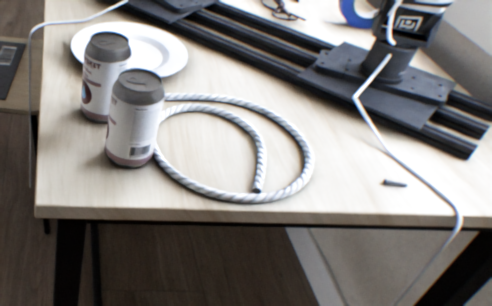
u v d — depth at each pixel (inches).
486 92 36.06
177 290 56.68
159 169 26.51
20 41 61.24
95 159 26.82
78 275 29.72
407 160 28.35
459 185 26.97
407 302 43.38
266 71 34.84
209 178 26.21
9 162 71.45
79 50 34.44
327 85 32.03
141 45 36.45
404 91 31.39
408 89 31.46
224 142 28.62
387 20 30.47
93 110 28.49
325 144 29.04
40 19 106.60
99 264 57.45
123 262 59.22
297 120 30.72
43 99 30.82
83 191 24.92
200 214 24.72
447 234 39.24
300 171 27.07
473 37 36.55
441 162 28.40
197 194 25.24
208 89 32.82
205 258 60.40
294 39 38.35
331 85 32.06
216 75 34.24
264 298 56.56
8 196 66.33
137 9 39.55
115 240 61.70
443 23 40.18
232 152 27.97
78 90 31.81
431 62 37.54
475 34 36.38
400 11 29.44
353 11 40.43
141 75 24.52
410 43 30.36
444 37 40.05
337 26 41.39
